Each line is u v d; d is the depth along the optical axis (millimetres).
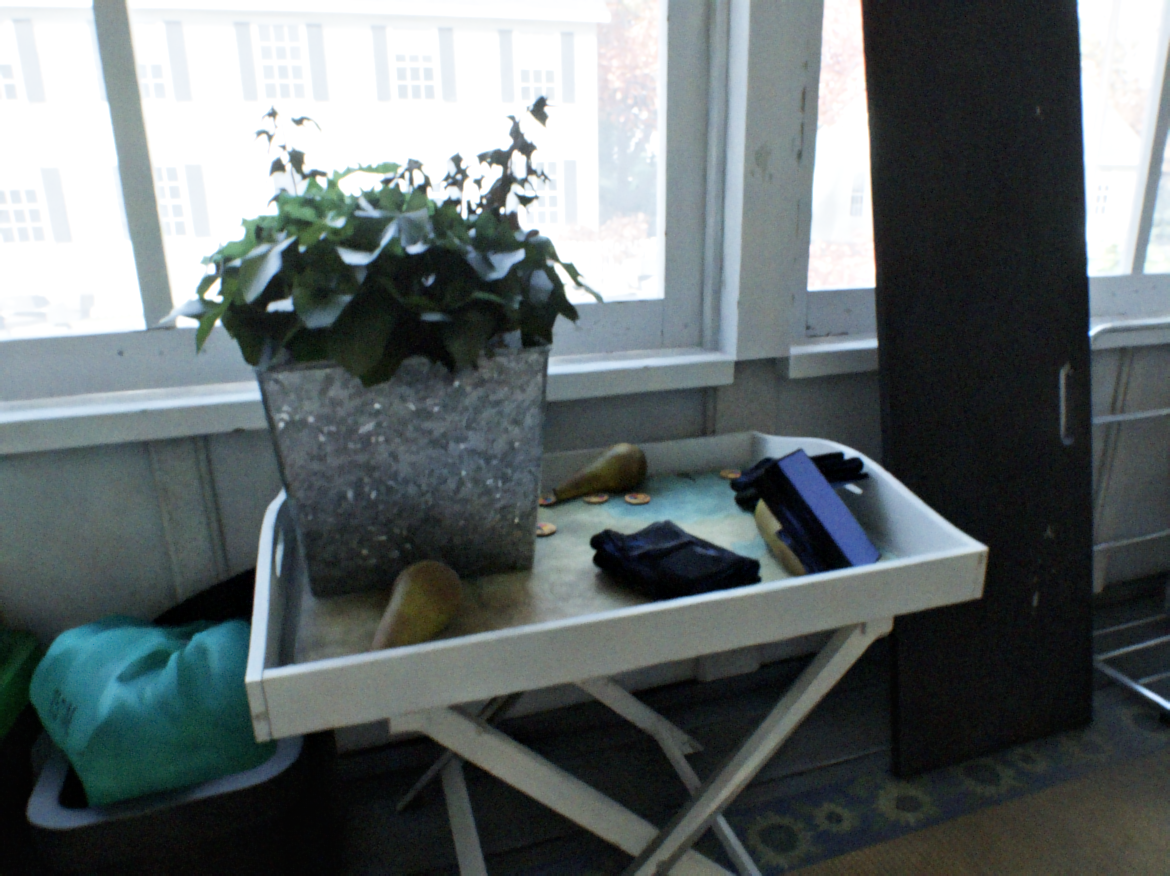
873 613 692
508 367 710
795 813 1056
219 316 633
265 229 767
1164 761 1128
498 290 636
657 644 630
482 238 649
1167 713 1198
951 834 1012
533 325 773
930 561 696
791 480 720
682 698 1288
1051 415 1137
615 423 1124
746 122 994
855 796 1083
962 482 1096
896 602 697
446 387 701
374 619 702
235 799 721
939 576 705
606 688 1104
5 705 796
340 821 1015
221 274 727
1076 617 1183
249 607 994
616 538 756
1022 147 1086
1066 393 1161
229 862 775
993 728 1149
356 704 564
